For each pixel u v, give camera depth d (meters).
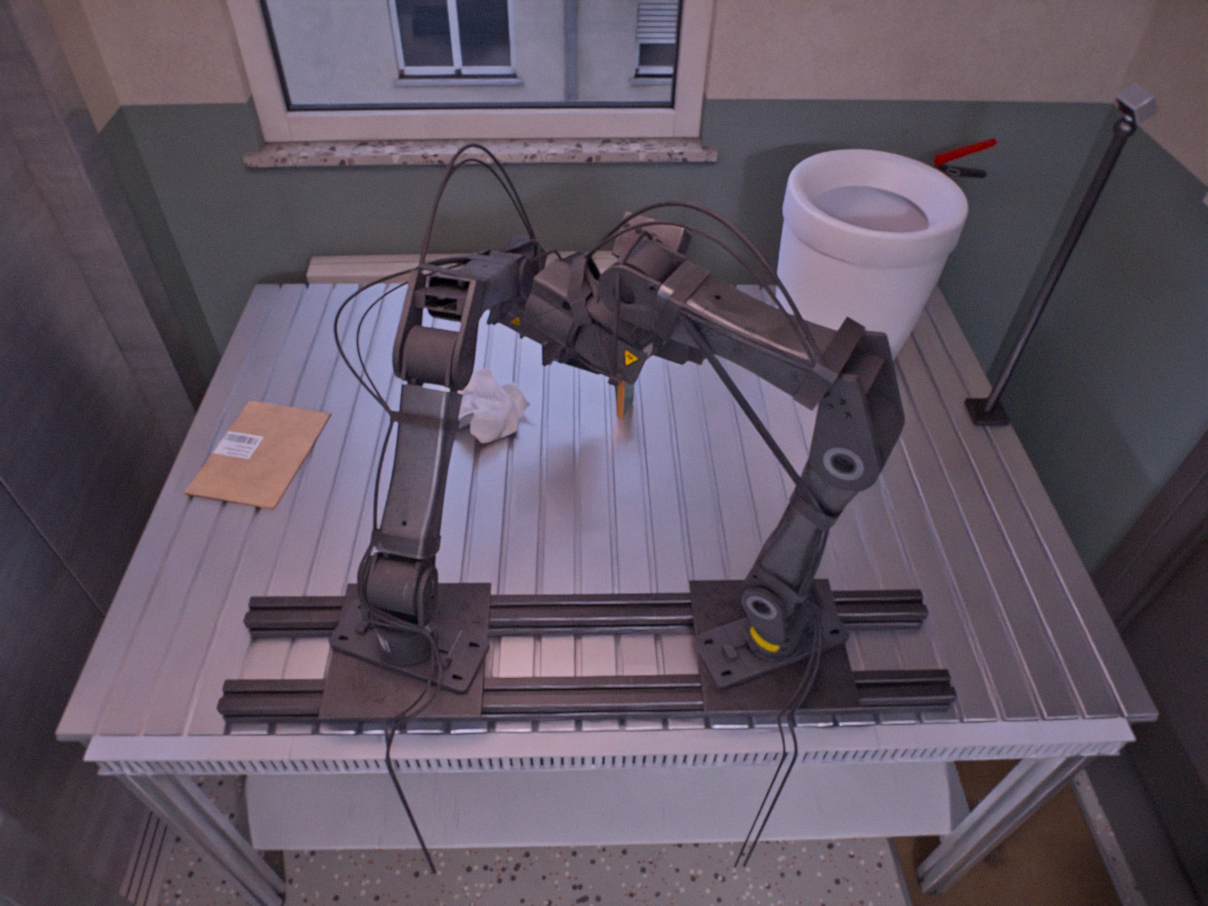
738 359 0.732
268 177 1.676
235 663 1.043
